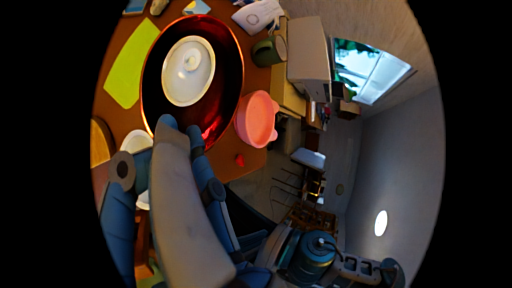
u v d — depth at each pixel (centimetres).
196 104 15.9
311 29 29.8
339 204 312.1
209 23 7.7
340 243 176.4
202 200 7.4
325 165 353.5
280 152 203.4
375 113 124.1
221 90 18.1
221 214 6.8
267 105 29.9
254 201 154.0
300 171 355.2
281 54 26.8
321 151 361.5
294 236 19.1
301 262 13.4
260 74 30.8
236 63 15.1
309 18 28.4
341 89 87.3
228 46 13.3
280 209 252.3
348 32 29.0
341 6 14.7
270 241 19.3
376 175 111.4
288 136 117.0
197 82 10.1
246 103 22.0
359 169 243.8
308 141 350.1
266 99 28.3
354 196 237.8
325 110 184.1
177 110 12.3
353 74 82.8
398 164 37.8
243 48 22.8
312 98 62.6
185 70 7.7
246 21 16.8
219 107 18.2
